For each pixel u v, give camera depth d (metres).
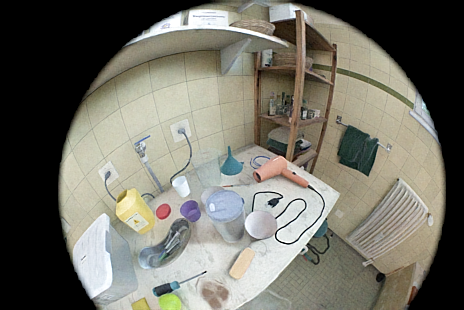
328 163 0.994
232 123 0.645
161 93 0.313
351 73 0.401
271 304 0.828
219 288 0.281
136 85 0.211
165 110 0.373
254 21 0.146
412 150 0.311
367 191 0.779
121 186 0.380
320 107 0.769
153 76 0.237
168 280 0.276
